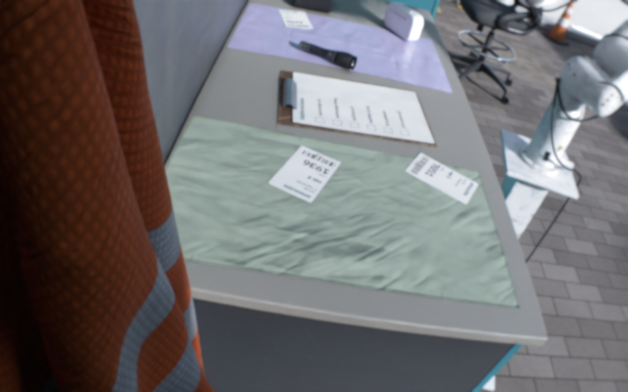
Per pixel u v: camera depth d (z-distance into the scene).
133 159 0.289
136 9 0.504
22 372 0.299
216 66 1.057
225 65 1.067
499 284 0.711
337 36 1.302
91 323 0.223
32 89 0.154
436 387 0.791
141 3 0.516
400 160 0.907
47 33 0.149
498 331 0.643
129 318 0.264
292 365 0.762
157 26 0.598
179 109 0.828
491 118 3.113
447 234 0.776
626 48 0.977
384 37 1.363
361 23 1.419
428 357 0.723
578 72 1.037
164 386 0.372
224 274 0.638
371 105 1.038
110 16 0.228
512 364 1.683
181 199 0.726
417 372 0.756
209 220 0.705
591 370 1.704
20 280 0.251
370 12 1.514
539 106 3.445
